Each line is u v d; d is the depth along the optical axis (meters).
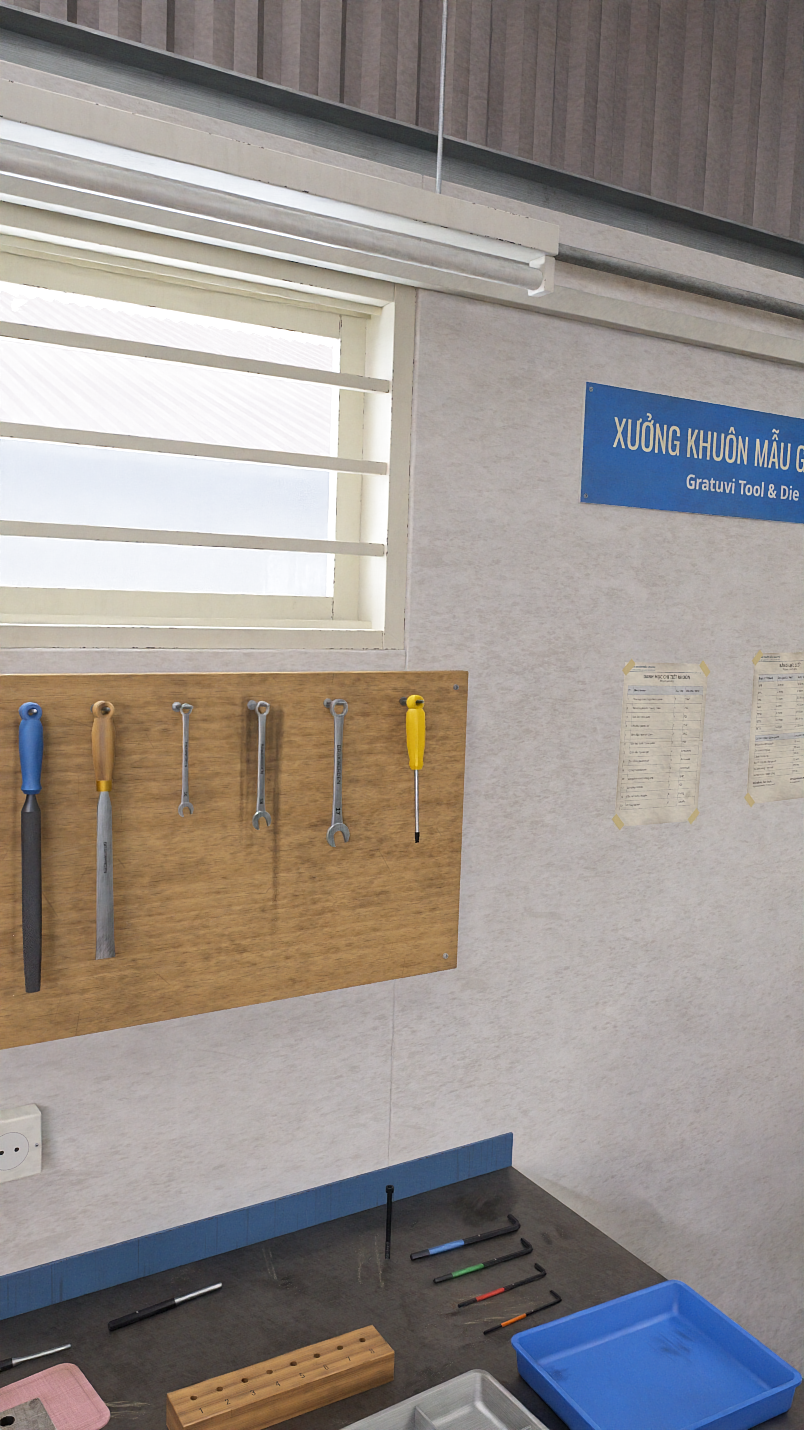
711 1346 1.497
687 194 2.151
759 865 2.239
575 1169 2.054
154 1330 1.495
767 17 2.209
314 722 1.624
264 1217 1.706
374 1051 1.790
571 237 1.832
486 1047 1.912
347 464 1.674
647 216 2.001
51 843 1.439
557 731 1.924
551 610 1.890
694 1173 2.229
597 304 1.837
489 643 1.828
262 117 1.603
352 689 1.652
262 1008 1.674
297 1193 1.735
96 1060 1.545
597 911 2.017
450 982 1.857
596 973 2.031
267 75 1.699
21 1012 1.441
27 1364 1.422
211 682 1.533
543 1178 2.013
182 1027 1.608
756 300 1.992
